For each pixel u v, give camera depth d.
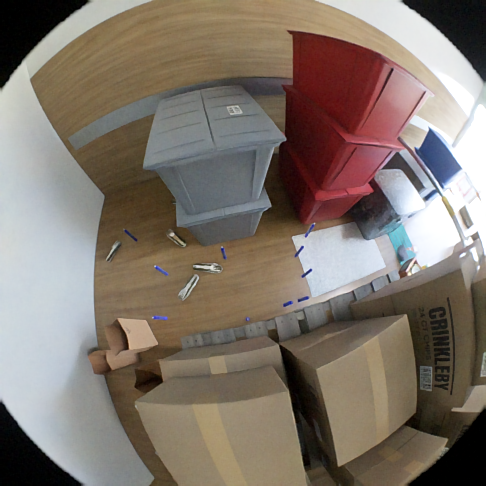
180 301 0.881
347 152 0.516
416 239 1.032
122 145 0.869
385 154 0.540
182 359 0.409
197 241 1.015
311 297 0.891
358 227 1.051
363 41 0.384
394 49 0.334
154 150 0.417
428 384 0.221
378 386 0.241
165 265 0.957
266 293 0.902
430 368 0.239
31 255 0.411
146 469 0.338
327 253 0.984
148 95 0.649
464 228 1.115
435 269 0.372
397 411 0.194
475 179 1.797
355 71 0.277
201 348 0.605
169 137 0.439
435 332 0.259
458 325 0.179
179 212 0.713
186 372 0.392
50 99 0.293
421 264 0.947
